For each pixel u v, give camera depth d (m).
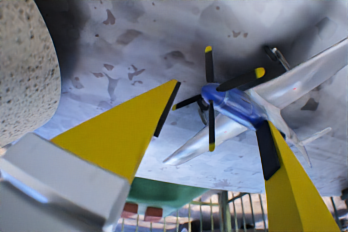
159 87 0.083
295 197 0.054
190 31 0.094
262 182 0.234
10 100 0.074
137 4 0.084
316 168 0.209
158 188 1.131
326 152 0.180
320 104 0.127
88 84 0.121
